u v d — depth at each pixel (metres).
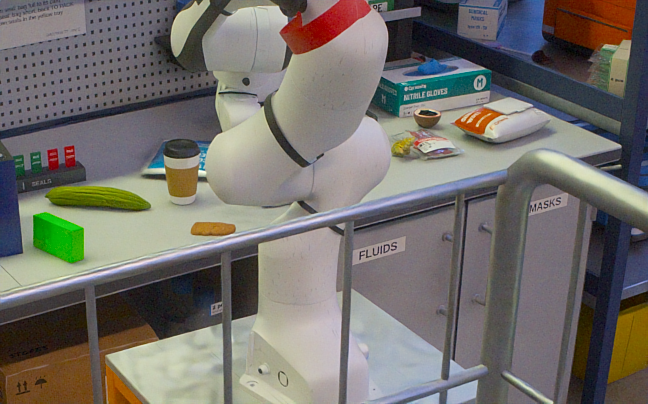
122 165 2.410
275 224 0.770
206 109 2.685
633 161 2.550
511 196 0.849
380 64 1.448
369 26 1.414
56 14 2.526
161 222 2.178
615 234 2.642
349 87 1.453
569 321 0.845
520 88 2.765
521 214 0.858
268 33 1.765
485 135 2.463
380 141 1.668
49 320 2.343
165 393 1.817
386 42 1.433
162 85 2.739
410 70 2.696
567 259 2.632
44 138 2.545
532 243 2.550
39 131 2.582
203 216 2.198
